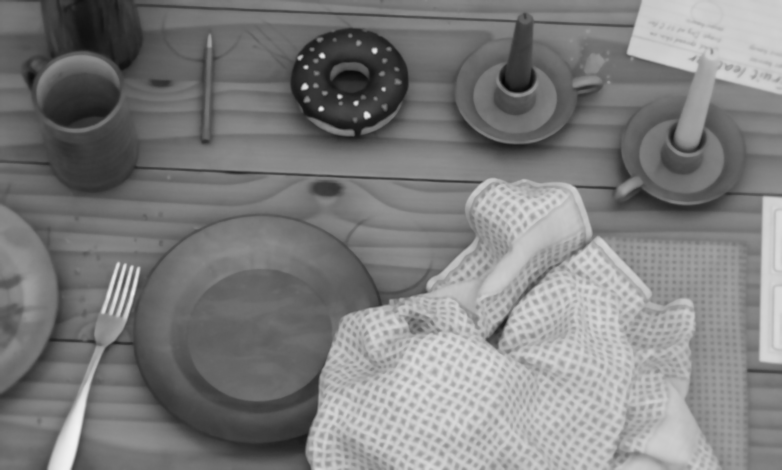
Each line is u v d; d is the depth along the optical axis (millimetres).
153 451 1626
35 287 1668
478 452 1548
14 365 1637
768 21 1803
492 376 1551
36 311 1659
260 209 1719
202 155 1741
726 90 1773
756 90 1774
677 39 1794
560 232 1639
